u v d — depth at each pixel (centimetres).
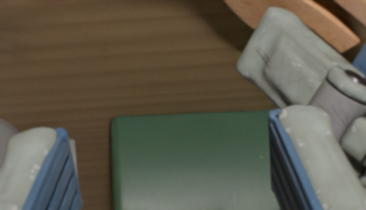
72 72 40.4
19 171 14.5
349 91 17.8
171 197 42.6
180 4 35.9
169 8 36.1
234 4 35.0
